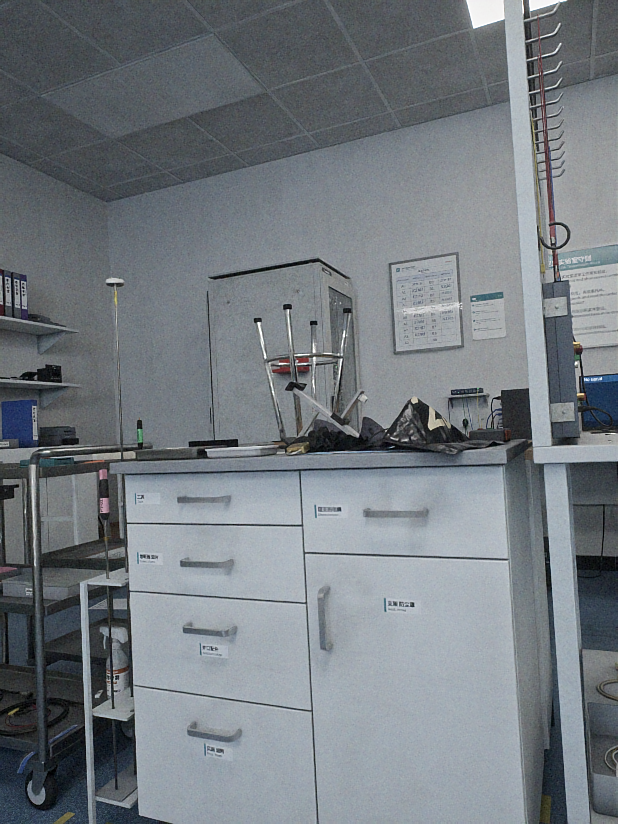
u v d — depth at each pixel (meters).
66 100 3.614
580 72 3.628
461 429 3.992
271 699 1.220
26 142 4.117
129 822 1.469
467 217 3.997
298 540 1.201
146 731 1.340
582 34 3.270
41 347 4.416
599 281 3.665
